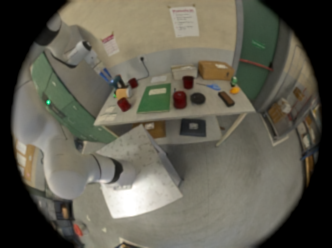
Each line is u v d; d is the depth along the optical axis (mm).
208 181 877
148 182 338
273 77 575
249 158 862
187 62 728
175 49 623
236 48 476
